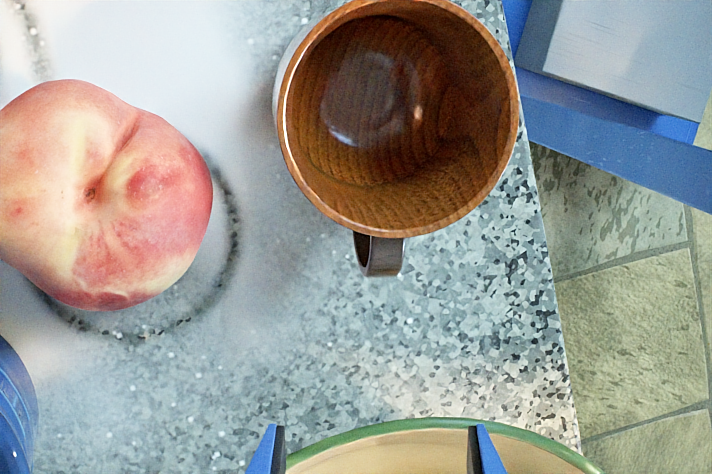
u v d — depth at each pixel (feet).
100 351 1.676
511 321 1.783
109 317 1.668
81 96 1.402
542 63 3.930
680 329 5.143
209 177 1.486
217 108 1.632
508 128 1.407
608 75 3.969
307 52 1.357
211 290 1.687
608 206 4.955
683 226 5.041
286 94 1.345
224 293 1.691
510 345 1.791
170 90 1.615
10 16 1.554
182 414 1.718
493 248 1.753
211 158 1.647
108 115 1.405
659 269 5.061
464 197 1.427
